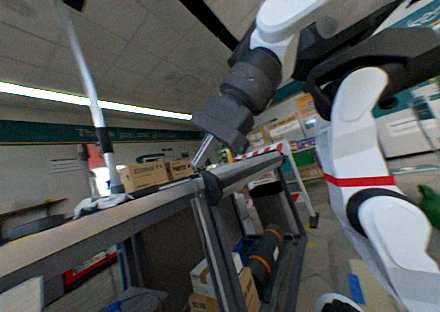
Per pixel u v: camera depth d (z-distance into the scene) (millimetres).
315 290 1070
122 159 4497
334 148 482
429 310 452
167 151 5758
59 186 3460
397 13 4199
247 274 884
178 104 5030
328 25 289
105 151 831
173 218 1159
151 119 5491
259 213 1754
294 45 277
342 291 1027
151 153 5239
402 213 419
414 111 1993
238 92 263
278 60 271
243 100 265
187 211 1272
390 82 471
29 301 265
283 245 1320
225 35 2676
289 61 296
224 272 563
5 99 3221
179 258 1111
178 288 1054
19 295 261
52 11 2121
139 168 1274
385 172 469
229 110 266
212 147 290
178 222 1181
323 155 585
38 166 3352
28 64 2663
